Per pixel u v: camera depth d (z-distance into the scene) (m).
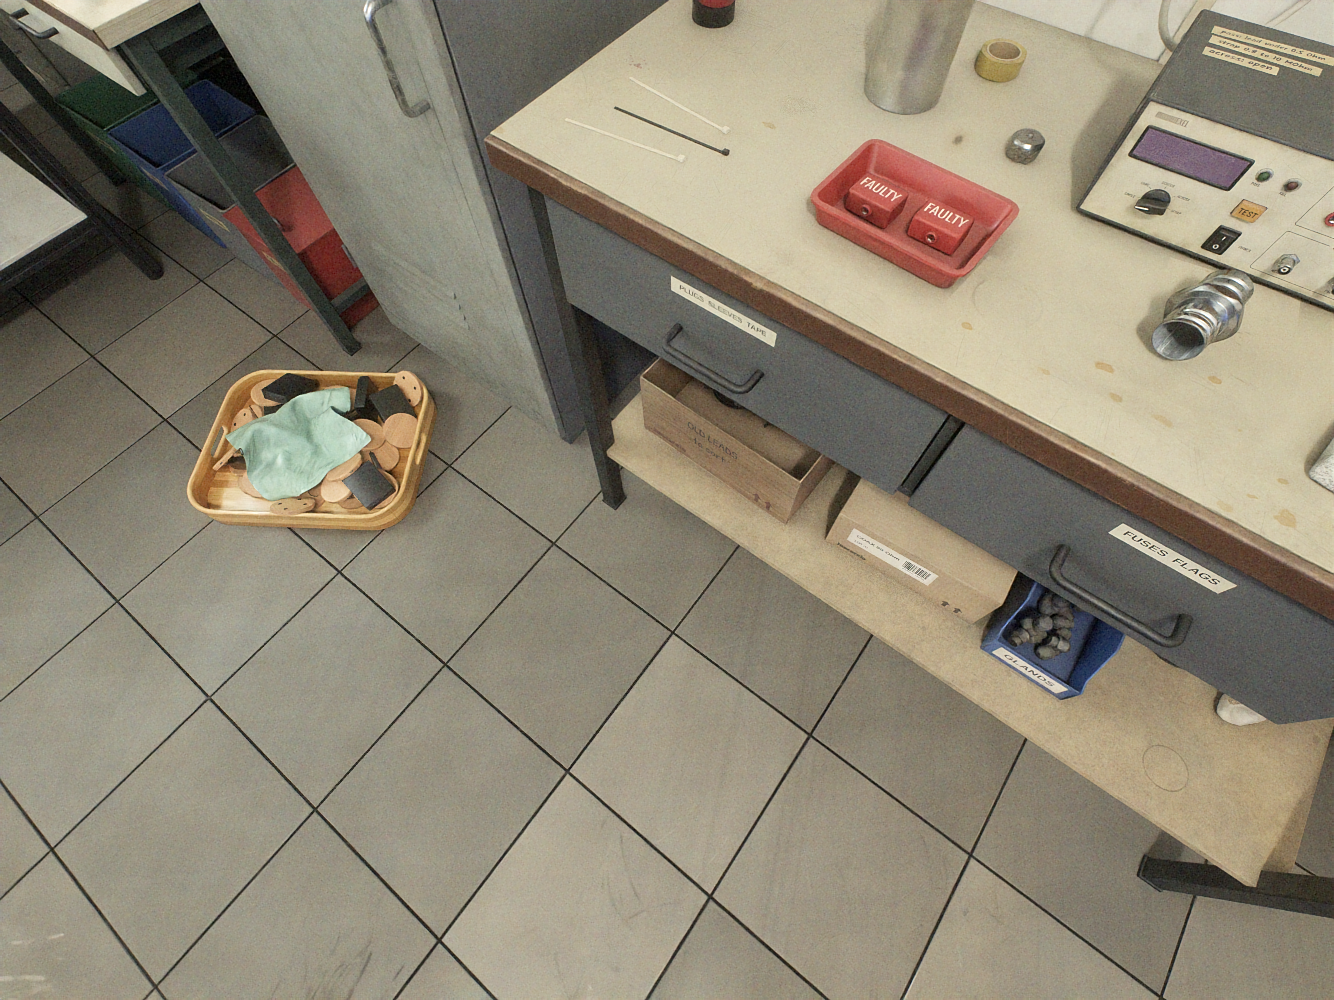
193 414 1.597
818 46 0.720
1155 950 1.074
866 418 0.628
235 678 1.301
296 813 1.188
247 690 1.290
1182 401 0.498
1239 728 0.993
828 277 0.562
